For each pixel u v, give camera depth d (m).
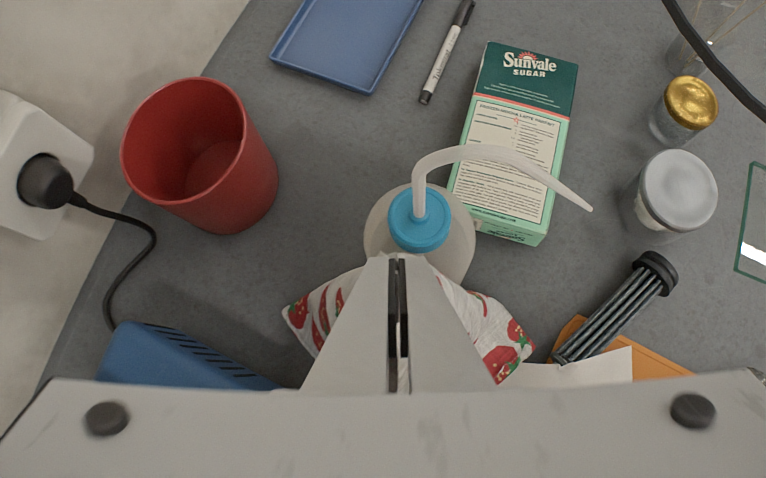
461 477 0.051
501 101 0.430
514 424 0.058
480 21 0.503
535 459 0.053
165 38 0.437
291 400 0.064
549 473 0.051
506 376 0.392
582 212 0.442
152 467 0.052
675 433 0.054
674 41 0.483
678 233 0.429
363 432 0.058
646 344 0.406
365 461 0.054
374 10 0.513
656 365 0.398
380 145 0.473
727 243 0.422
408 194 0.285
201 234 0.464
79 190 0.412
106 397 0.063
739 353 0.395
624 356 0.387
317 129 0.483
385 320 0.115
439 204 0.282
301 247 0.453
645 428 0.055
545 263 0.432
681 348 0.402
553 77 0.436
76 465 0.051
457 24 0.491
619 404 0.060
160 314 0.447
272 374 0.425
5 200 0.291
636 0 0.499
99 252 0.468
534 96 0.431
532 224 0.396
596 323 0.386
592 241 0.434
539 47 0.490
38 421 0.058
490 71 0.442
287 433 0.058
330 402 0.064
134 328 0.341
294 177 0.472
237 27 0.526
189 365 0.330
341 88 0.493
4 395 0.396
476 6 0.509
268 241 0.457
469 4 0.499
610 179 0.448
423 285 0.132
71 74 0.351
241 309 0.442
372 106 0.485
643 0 0.499
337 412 0.062
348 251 0.449
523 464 0.052
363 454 0.055
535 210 0.399
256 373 0.401
